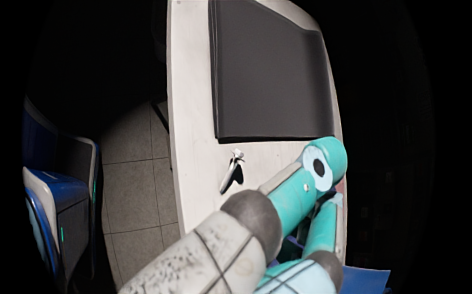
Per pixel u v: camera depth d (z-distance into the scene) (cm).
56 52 63.1
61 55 66.1
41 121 34.6
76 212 40.5
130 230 83.5
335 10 216.1
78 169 59.0
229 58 35.2
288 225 6.3
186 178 29.6
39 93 55.1
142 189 90.1
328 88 50.9
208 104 33.2
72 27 69.8
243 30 38.2
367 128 155.1
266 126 38.7
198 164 31.0
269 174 38.7
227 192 33.2
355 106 178.5
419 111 112.7
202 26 34.3
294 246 14.3
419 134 115.6
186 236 5.3
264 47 41.1
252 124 36.7
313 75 50.5
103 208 77.2
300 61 48.4
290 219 6.4
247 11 39.8
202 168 31.3
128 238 82.2
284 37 45.7
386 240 158.6
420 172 104.2
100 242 73.0
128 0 92.6
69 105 70.6
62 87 67.6
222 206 6.5
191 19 33.1
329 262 5.0
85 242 49.0
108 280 70.8
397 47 133.3
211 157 32.3
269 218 5.8
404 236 126.7
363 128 159.4
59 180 34.4
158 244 90.4
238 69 36.0
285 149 42.1
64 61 67.9
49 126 42.9
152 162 94.7
